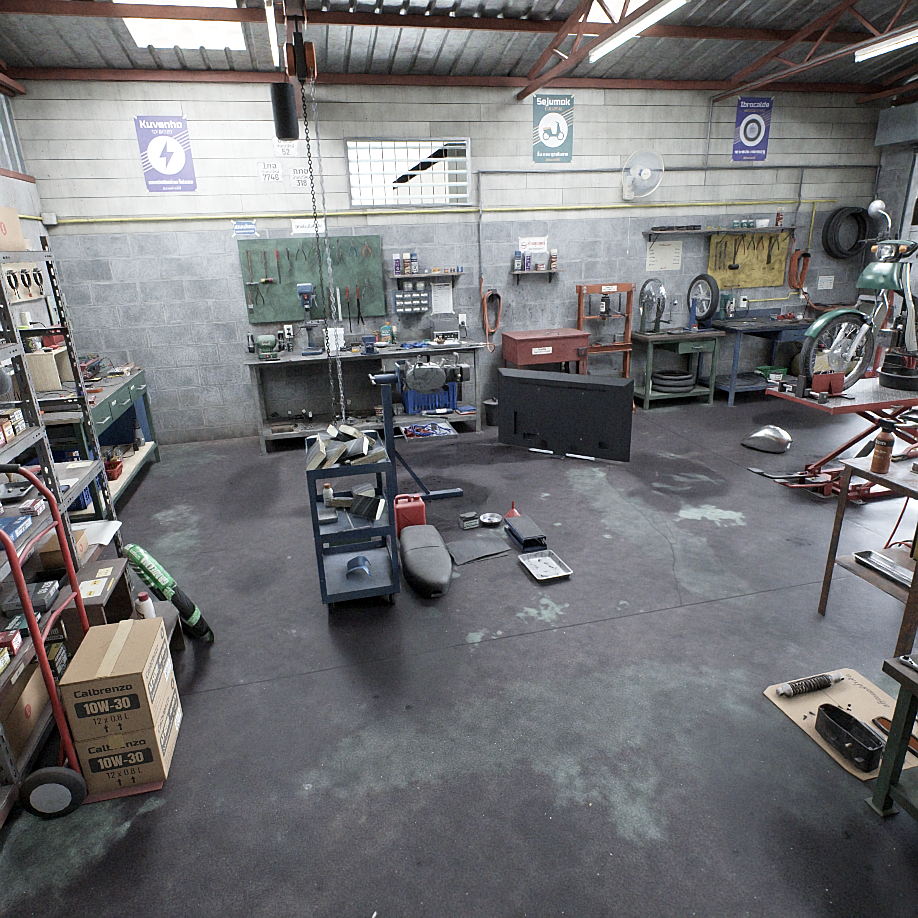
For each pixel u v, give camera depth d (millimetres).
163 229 5580
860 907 1736
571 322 6749
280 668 2817
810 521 4041
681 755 2265
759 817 2014
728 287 7017
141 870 1917
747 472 4903
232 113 5422
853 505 4250
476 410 6115
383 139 5755
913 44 5588
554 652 2855
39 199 5273
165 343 5873
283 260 5850
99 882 1885
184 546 4022
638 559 3648
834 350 4121
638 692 2585
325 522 3234
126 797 2177
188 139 5405
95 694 2069
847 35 5422
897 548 3044
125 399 4782
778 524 4016
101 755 2143
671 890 1800
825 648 2813
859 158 6938
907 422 5999
